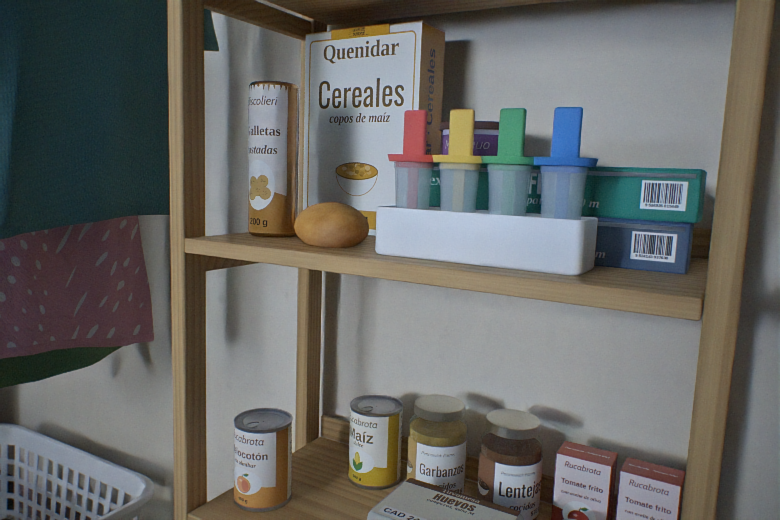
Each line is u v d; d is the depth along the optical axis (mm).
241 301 1122
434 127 828
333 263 631
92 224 900
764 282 713
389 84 809
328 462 934
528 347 861
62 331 882
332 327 1026
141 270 1000
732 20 702
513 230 571
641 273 583
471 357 906
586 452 752
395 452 865
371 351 992
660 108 748
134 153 860
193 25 717
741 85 439
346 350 1017
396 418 858
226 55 1080
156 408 1270
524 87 827
